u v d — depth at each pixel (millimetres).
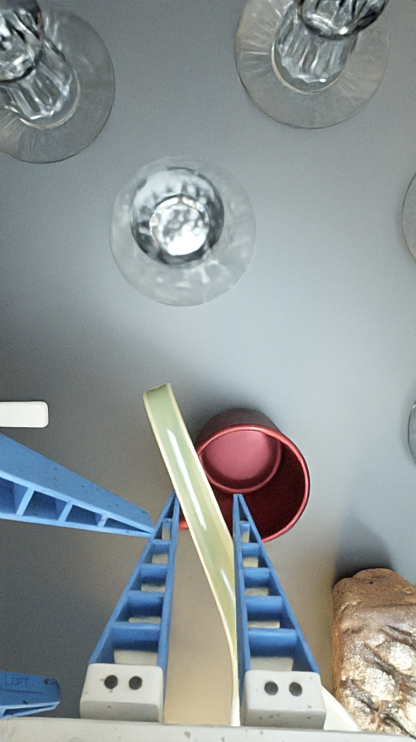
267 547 458
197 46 398
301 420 440
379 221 415
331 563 459
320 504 451
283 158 409
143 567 213
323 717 160
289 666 192
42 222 419
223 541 256
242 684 177
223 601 256
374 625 376
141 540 458
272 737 149
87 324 431
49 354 435
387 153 408
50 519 180
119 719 163
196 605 467
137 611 203
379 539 455
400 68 398
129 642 188
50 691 224
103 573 463
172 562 216
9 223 419
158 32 397
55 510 185
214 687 479
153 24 396
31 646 475
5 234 421
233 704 250
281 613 201
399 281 422
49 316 430
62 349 434
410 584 417
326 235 417
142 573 215
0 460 168
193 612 468
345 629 387
